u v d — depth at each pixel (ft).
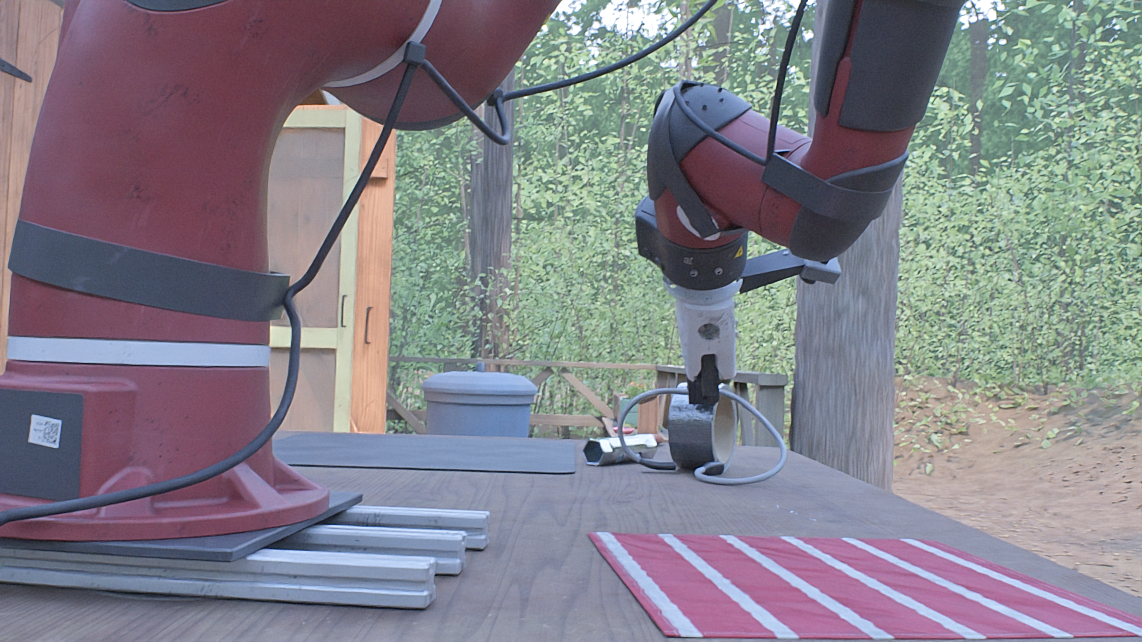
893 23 2.166
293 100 1.843
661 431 20.548
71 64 1.652
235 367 1.829
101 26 1.625
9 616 1.430
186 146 1.672
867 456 11.110
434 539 1.790
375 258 15.470
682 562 1.971
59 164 1.656
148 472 1.670
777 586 1.792
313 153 15.562
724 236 2.901
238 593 1.571
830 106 2.338
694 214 2.770
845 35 2.239
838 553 2.131
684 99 2.733
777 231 2.594
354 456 3.680
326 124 15.488
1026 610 1.674
